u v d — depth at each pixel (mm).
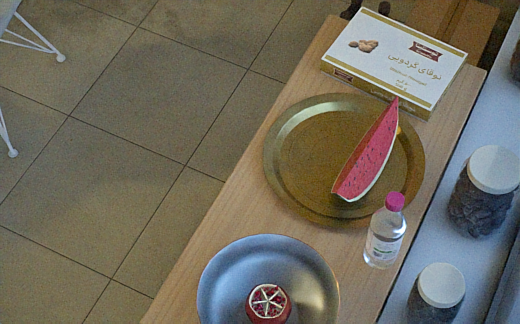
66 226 2276
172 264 2213
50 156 2402
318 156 1752
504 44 1977
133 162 2390
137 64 2590
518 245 1619
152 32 2663
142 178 2361
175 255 2227
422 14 2435
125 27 2674
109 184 2350
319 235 1652
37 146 2421
